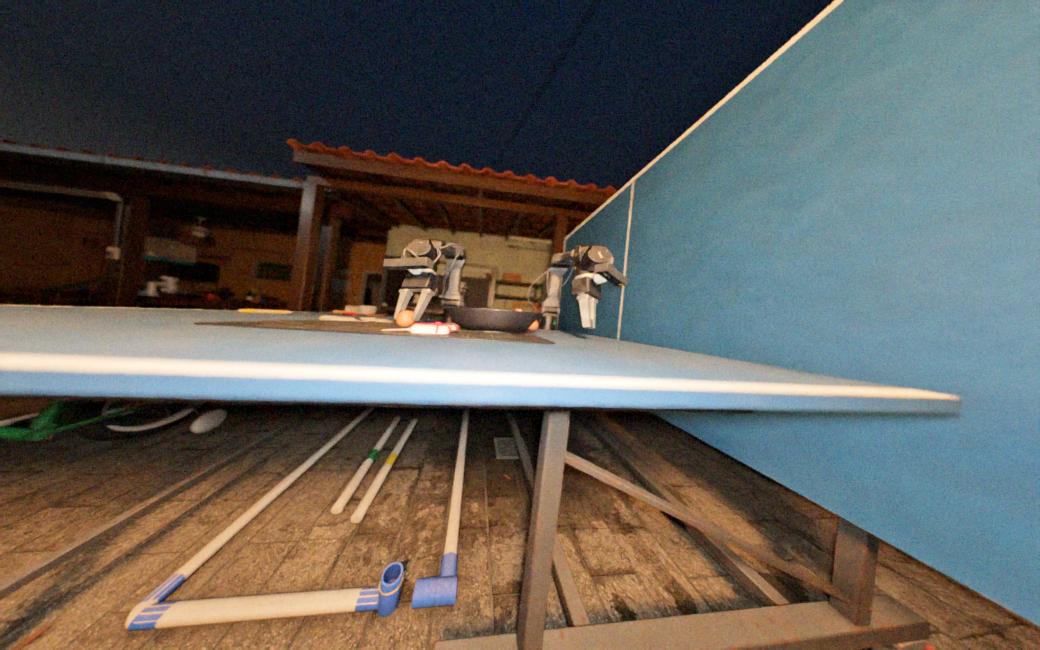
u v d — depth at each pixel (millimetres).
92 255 4544
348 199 2597
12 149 1939
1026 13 267
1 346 138
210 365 129
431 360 184
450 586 434
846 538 373
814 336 407
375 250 5455
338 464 787
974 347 276
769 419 456
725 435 531
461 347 269
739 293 532
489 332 529
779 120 490
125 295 2463
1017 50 270
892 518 317
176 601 393
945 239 300
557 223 2322
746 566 438
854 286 369
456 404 220
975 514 267
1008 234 265
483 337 394
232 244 5083
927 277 310
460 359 196
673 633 332
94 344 160
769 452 451
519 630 305
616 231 1057
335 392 123
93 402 731
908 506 307
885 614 373
